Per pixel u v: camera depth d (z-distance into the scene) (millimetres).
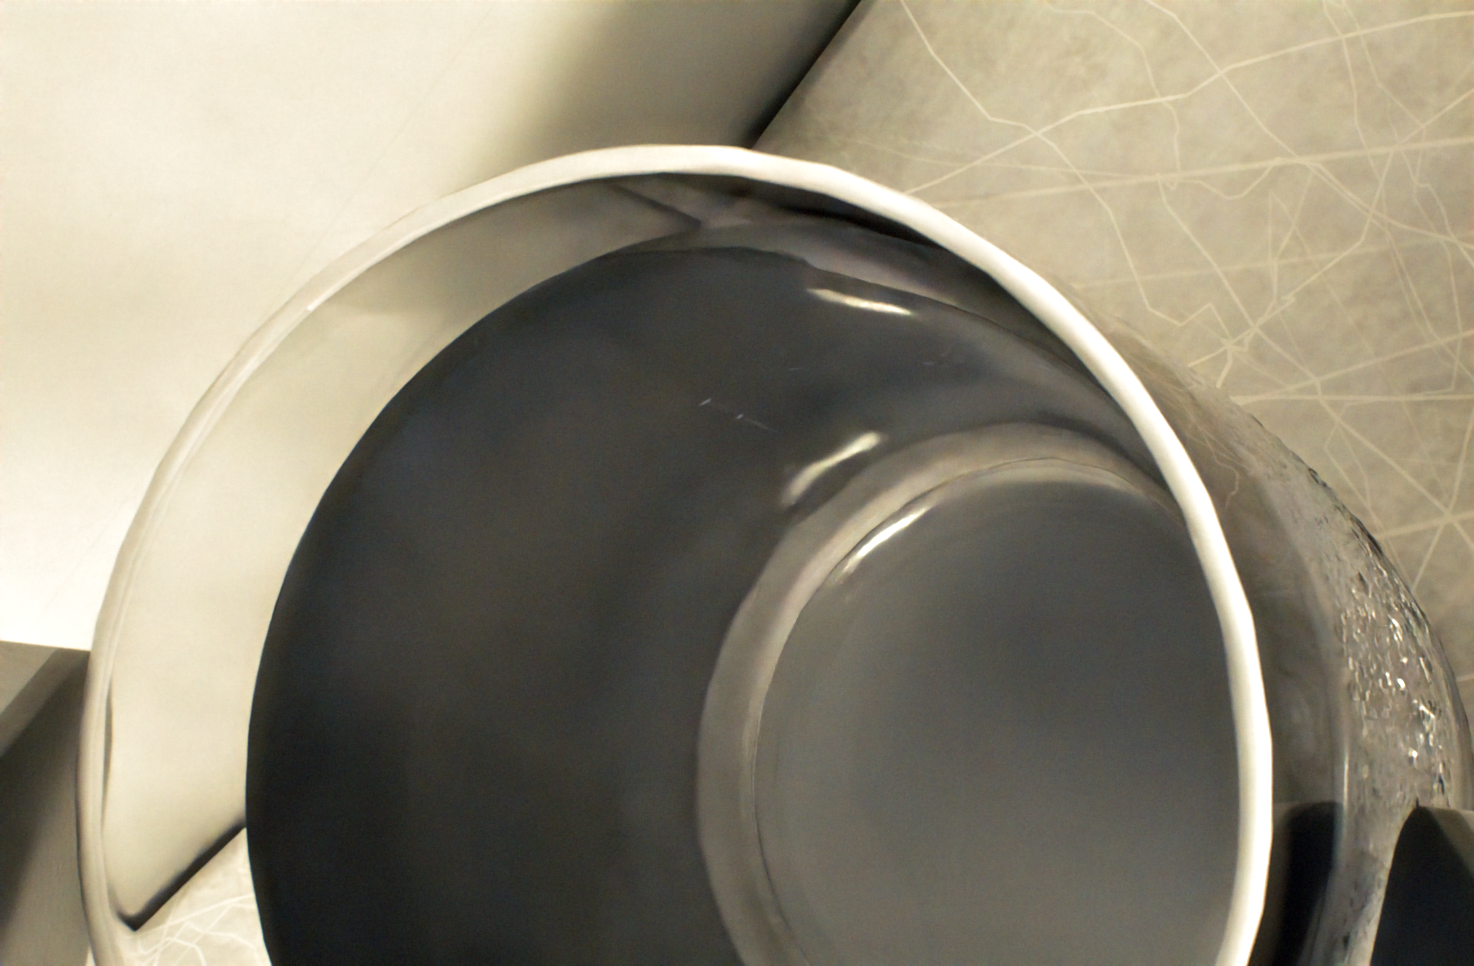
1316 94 246
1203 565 107
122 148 192
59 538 220
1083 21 256
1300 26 248
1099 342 109
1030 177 256
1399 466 239
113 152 192
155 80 190
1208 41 251
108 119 189
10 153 183
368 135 217
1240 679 105
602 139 250
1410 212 242
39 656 125
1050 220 255
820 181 115
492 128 232
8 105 179
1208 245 248
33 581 222
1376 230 243
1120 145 253
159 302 209
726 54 259
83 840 125
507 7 221
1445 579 236
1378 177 243
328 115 211
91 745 125
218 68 195
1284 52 248
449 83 222
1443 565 236
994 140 258
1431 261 240
